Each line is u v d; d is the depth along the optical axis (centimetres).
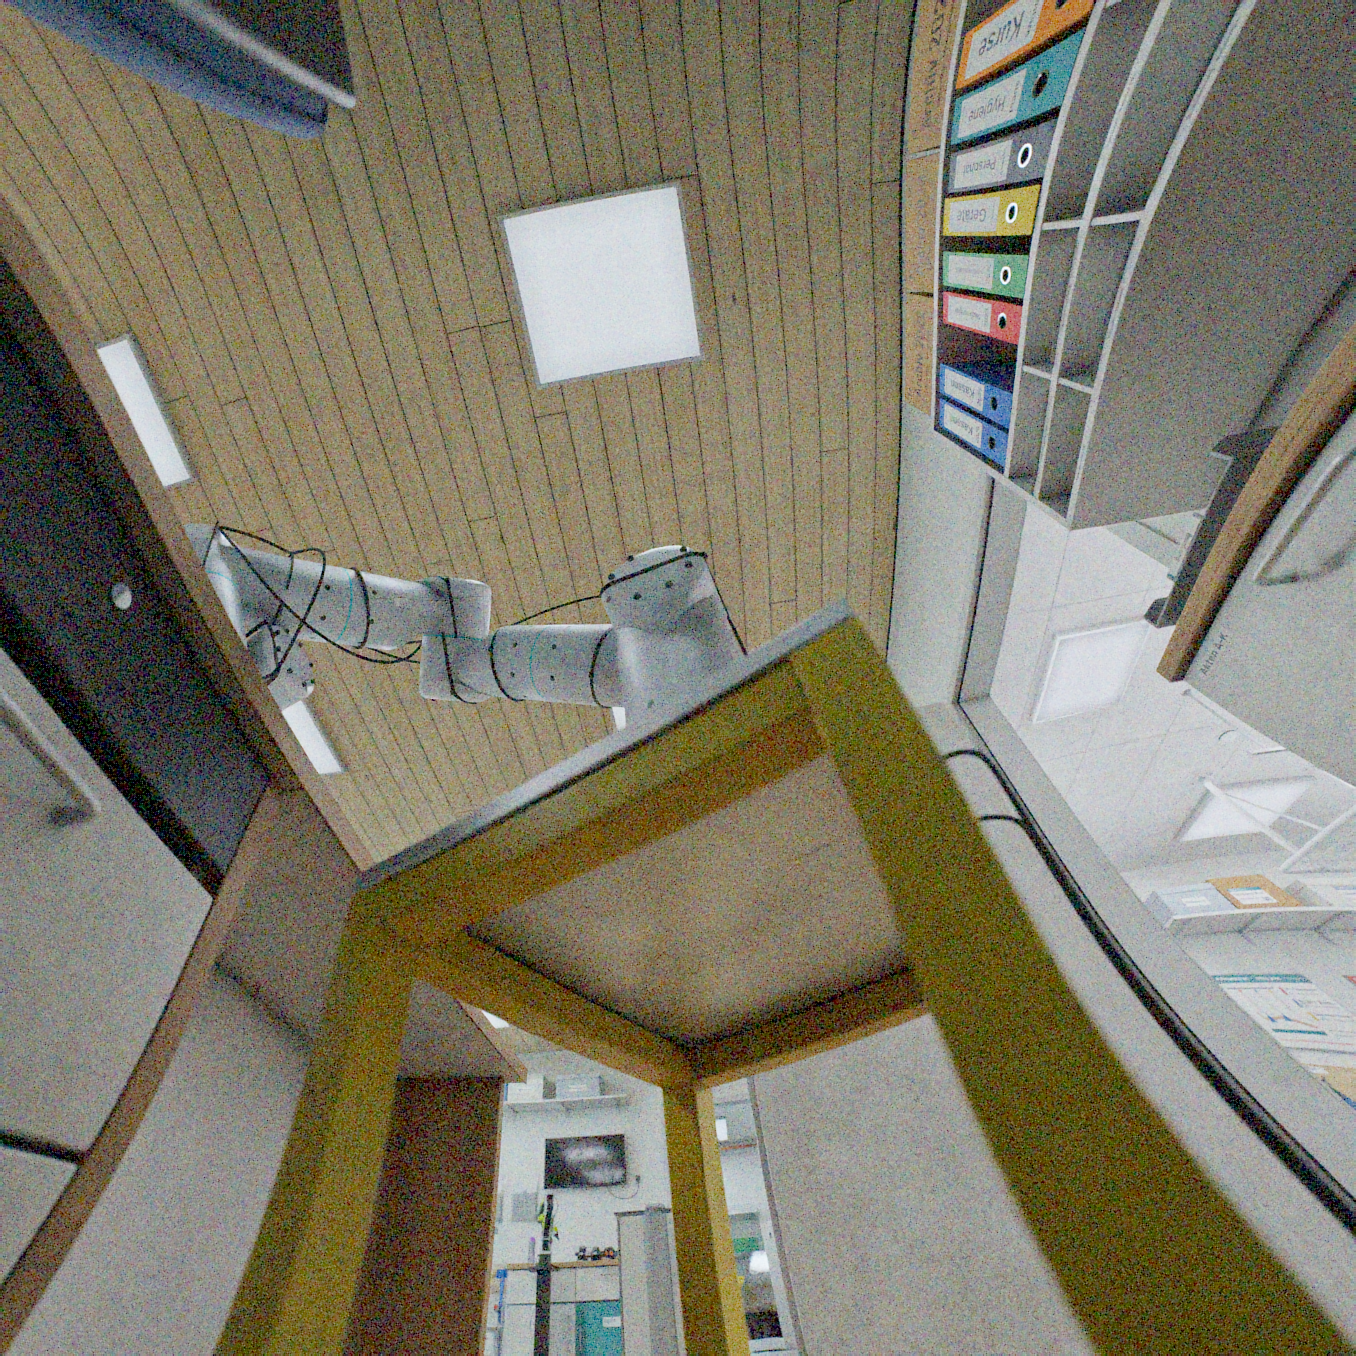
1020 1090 11.7
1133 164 81.9
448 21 160.7
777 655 27.4
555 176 186.0
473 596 94.3
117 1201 56.4
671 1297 227.0
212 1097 69.5
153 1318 59.0
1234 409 91.7
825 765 31.0
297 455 239.9
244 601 73.8
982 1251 105.4
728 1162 804.8
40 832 30.0
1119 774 361.0
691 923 39.1
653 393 229.7
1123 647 294.7
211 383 220.7
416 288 205.9
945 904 15.7
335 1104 25.0
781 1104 133.1
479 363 222.2
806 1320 102.6
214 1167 67.5
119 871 34.7
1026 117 93.8
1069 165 90.3
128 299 200.7
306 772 56.0
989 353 140.2
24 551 31.6
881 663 23.2
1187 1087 118.7
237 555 72.2
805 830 34.0
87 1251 53.8
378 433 236.1
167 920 37.7
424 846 35.4
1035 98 91.7
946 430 145.9
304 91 35.9
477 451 241.5
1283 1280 9.2
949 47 111.6
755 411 233.3
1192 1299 9.4
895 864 17.5
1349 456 49.5
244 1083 75.5
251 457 238.7
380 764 336.3
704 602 63.8
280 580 74.9
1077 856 166.1
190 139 174.9
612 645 77.7
